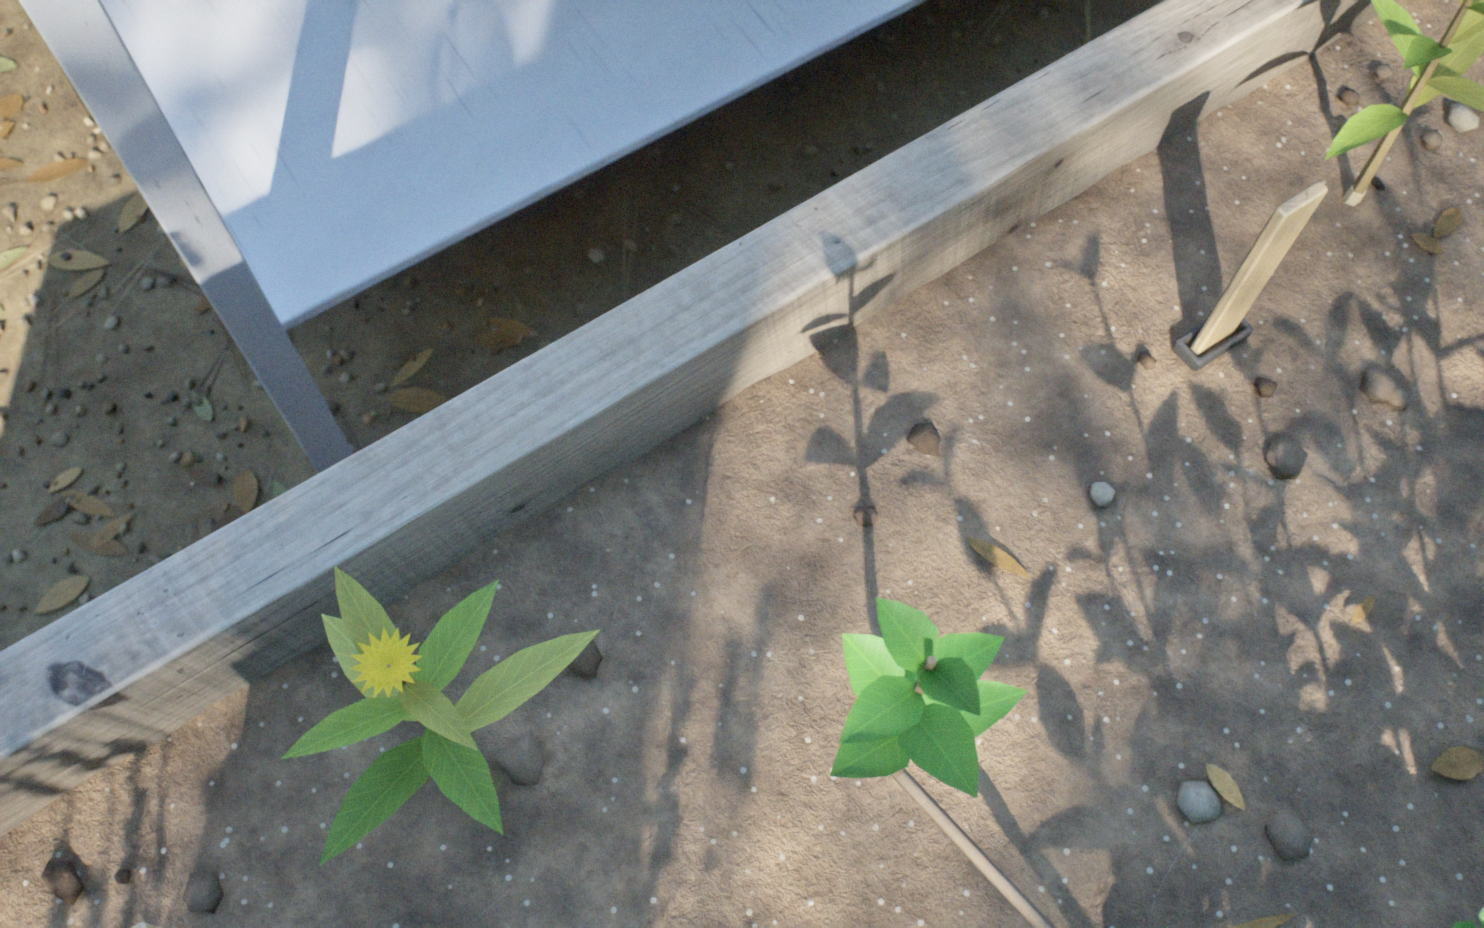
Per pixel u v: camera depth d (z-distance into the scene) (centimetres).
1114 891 48.5
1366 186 60.1
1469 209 61.2
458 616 41.0
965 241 58.3
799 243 53.7
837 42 109.4
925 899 48.0
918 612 32.0
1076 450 55.9
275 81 106.2
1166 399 57.1
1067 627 52.7
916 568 53.6
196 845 48.6
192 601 47.0
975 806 49.6
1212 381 57.4
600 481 55.1
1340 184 61.7
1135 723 51.2
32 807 48.6
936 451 55.3
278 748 50.2
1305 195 49.0
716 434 56.0
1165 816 49.6
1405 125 63.7
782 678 51.7
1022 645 52.6
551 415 50.3
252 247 99.5
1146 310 58.8
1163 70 57.7
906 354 58.1
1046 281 59.5
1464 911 48.3
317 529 48.2
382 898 48.0
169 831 48.9
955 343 58.2
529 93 106.0
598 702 50.9
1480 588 53.6
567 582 53.2
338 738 39.4
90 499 115.1
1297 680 51.9
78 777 48.9
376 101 105.4
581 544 53.9
